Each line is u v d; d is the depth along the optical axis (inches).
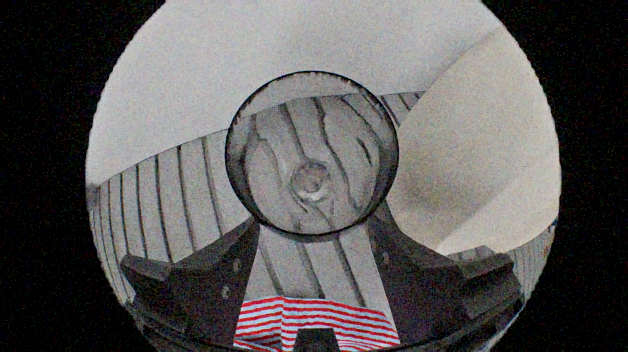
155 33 4.46
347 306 9.84
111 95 5.05
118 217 8.93
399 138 8.83
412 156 7.48
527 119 3.05
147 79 6.26
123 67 4.46
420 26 9.34
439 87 6.34
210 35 6.34
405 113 15.17
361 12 7.85
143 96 6.89
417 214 7.71
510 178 3.96
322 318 9.43
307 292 9.89
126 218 9.11
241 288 3.64
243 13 6.09
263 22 6.92
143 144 9.53
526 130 3.17
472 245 7.89
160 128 9.39
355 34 9.17
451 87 5.57
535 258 12.89
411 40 10.43
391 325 9.28
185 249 9.50
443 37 10.49
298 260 10.42
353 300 10.05
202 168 11.25
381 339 8.64
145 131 8.83
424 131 6.81
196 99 9.13
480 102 4.39
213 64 7.80
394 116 15.03
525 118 3.11
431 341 2.00
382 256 3.91
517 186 3.96
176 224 9.86
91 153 6.10
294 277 10.07
